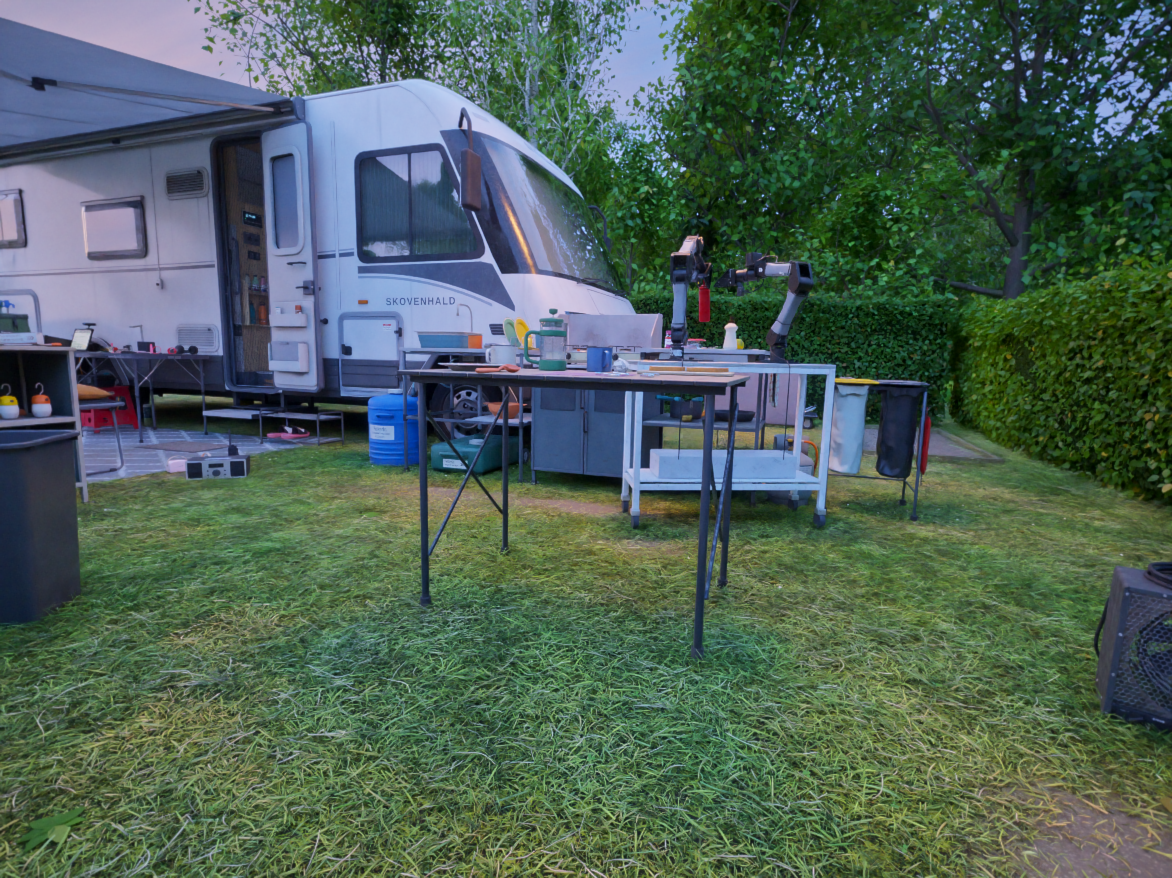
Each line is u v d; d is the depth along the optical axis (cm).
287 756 108.6
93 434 496.9
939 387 665.4
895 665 146.8
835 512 295.3
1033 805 100.3
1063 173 892.7
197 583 183.5
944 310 651.0
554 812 95.6
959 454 490.2
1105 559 224.9
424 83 411.7
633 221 1042.5
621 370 177.8
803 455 306.0
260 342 493.7
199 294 503.8
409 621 164.9
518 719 120.3
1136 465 298.7
